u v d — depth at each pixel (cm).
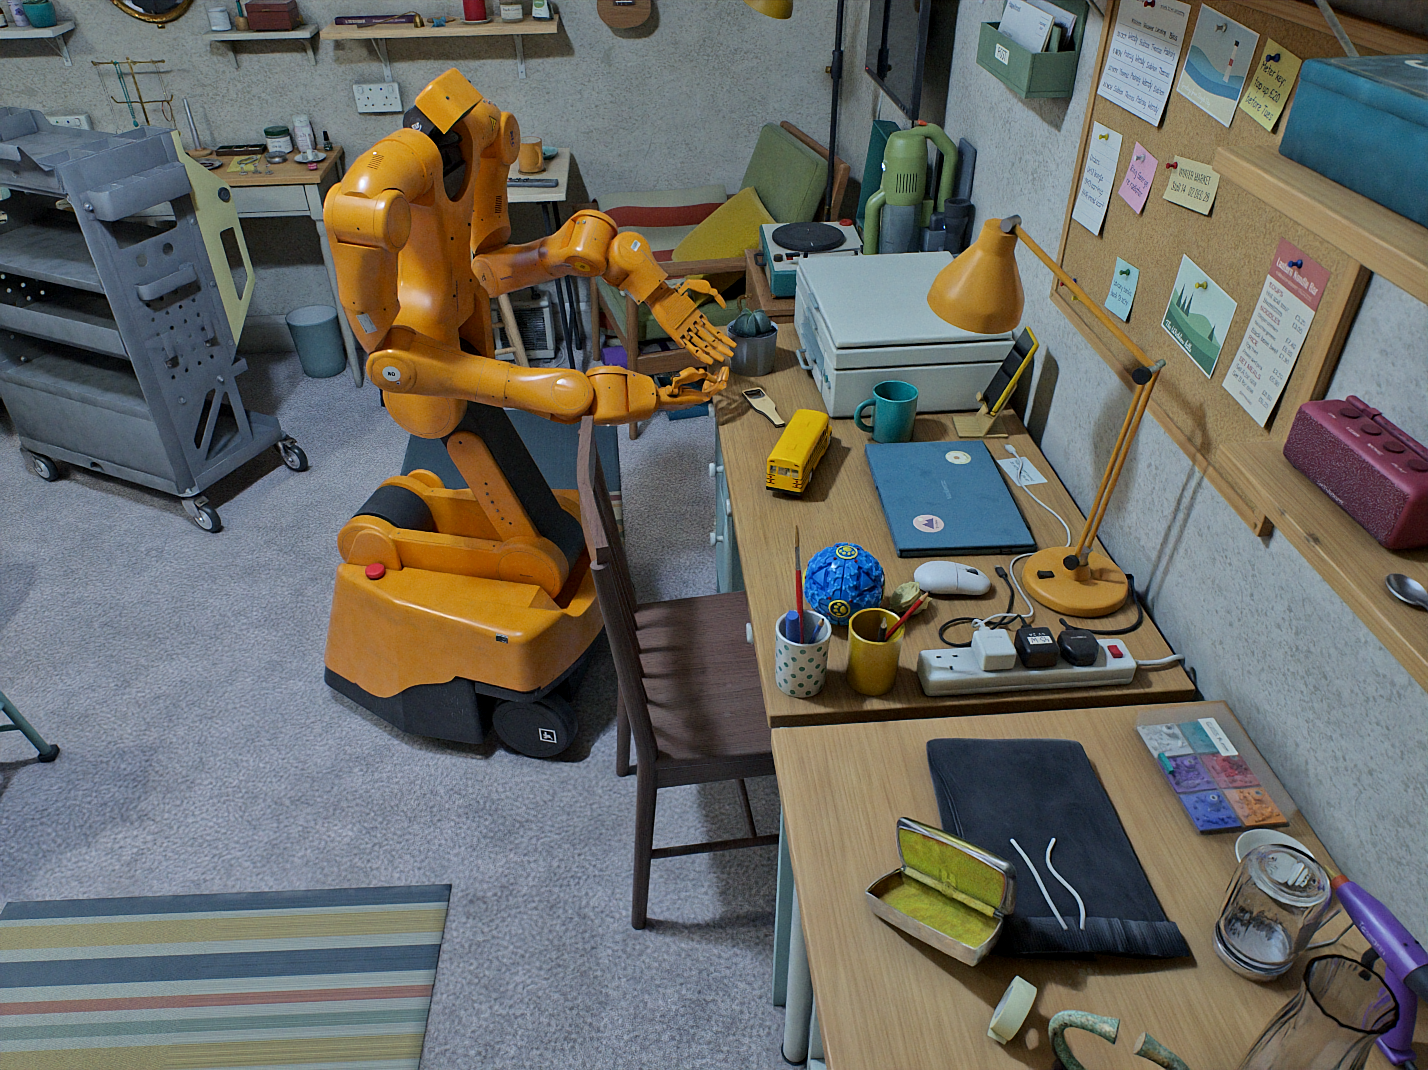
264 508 305.7
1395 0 98.6
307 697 241.5
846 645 144.0
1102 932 104.7
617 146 358.3
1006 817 117.1
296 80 338.5
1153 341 145.8
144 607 269.1
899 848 111.4
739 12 336.2
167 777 222.3
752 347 205.5
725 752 165.9
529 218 370.8
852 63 333.2
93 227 247.3
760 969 184.3
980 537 160.9
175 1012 178.9
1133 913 107.8
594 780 220.0
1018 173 196.4
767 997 180.0
